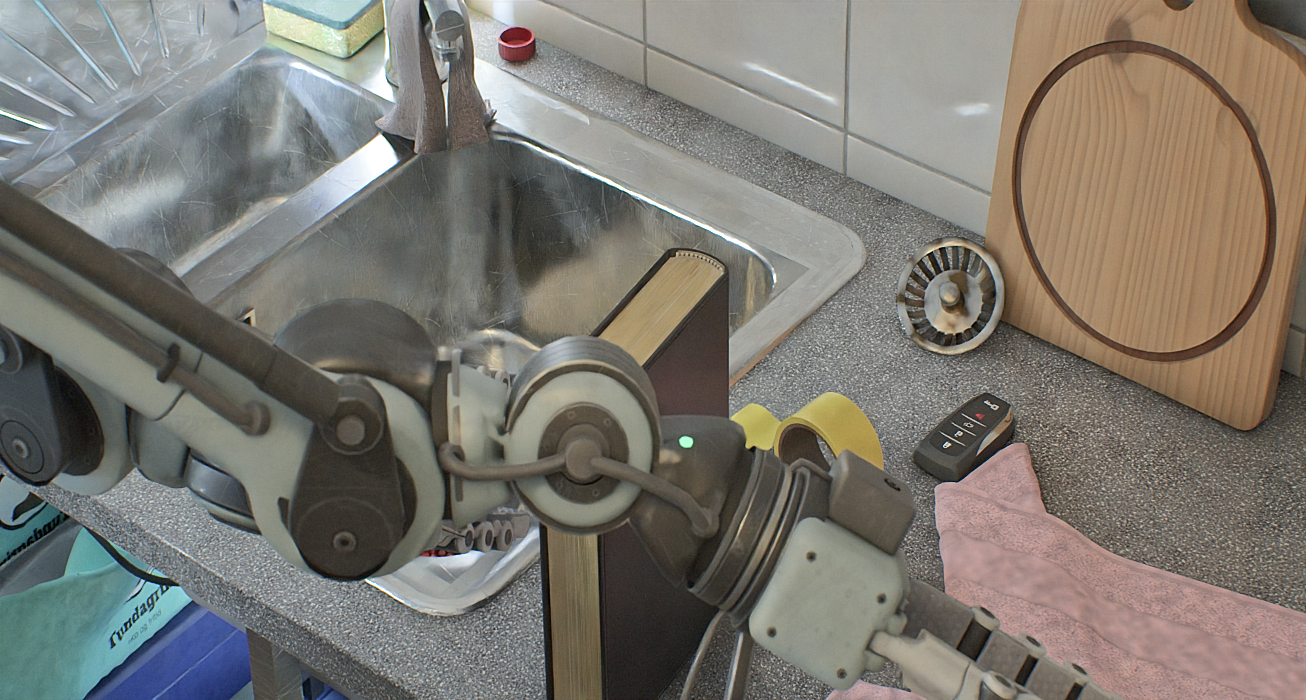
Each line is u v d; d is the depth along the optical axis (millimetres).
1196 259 1977
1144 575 1883
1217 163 1946
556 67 2373
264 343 1120
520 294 2363
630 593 1728
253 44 2404
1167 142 1965
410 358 1214
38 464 1343
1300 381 2041
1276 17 1929
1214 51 1923
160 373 1156
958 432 1976
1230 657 1823
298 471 1169
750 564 1210
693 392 1733
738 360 2064
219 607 1924
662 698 1811
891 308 2115
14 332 1289
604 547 1679
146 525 1946
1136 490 1954
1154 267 2000
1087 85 1992
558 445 1193
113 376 1167
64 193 2259
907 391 2040
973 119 2140
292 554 1214
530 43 2378
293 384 1120
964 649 1281
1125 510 1939
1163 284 1999
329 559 1186
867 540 1222
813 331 2096
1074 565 1877
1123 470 1970
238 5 2465
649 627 1766
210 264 2168
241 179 2415
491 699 1813
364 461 1160
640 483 1185
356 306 1231
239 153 2406
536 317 2362
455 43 2155
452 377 1204
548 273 2332
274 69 2391
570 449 1184
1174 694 1799
